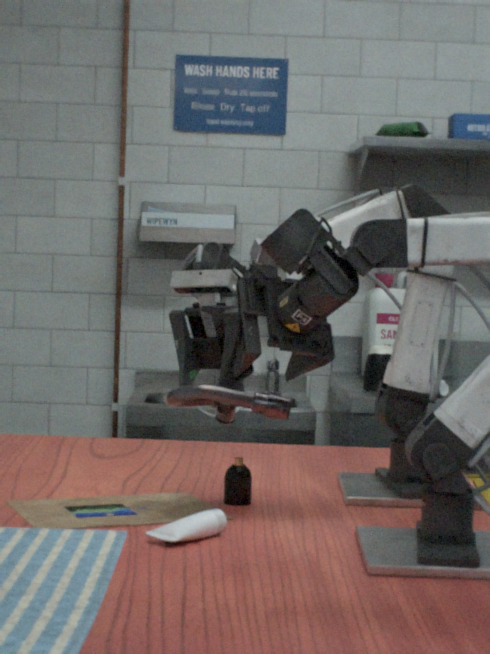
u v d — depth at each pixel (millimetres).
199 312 1834
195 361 1864
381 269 3530
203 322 1832
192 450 2310
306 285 1559
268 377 3459
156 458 2214
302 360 1681
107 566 1470
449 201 3521
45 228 3501
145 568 1484
